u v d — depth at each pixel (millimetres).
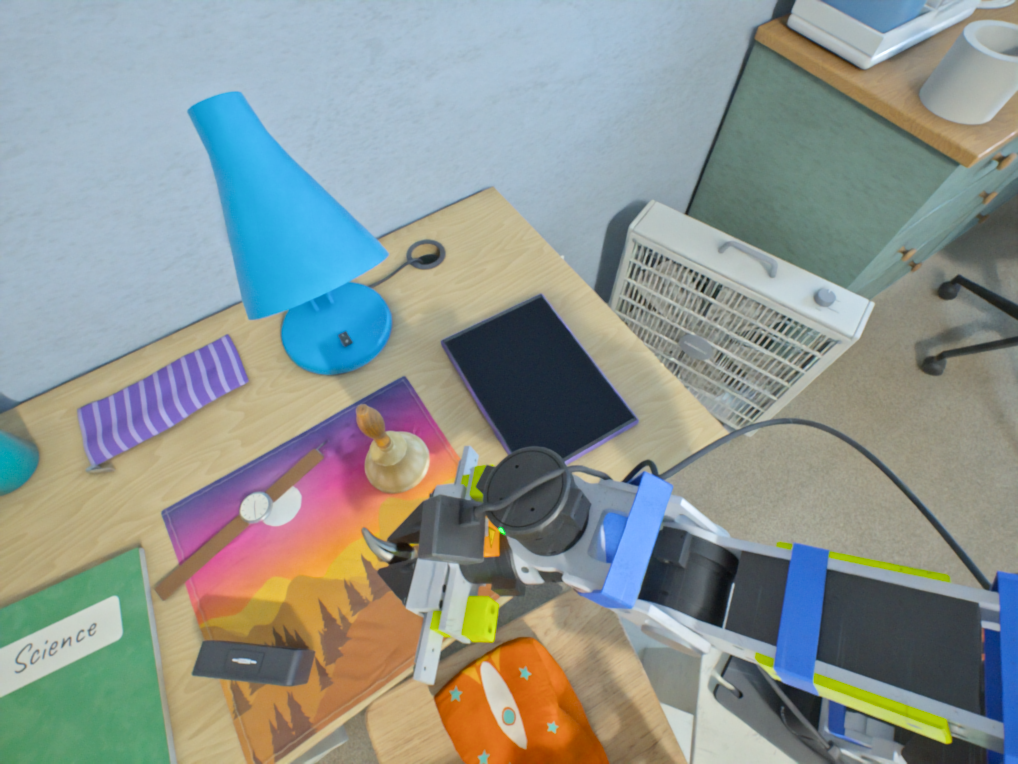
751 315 1148
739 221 1279
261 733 501
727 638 295
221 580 569
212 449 646
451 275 789
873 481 1403
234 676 481
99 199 565
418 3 607
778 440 1461
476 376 686
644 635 1202
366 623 549
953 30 980
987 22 806
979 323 1668
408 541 474
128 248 622
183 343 724
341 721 507
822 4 904
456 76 707
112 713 500
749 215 1244
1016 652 221
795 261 1200
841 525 1344
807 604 281
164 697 512
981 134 825
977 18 1003
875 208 984
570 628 808
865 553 1309
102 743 488
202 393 667
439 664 783
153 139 552
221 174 372
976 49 769
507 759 687
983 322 1670
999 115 850
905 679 242
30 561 579
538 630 806
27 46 445
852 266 1085
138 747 487
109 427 651
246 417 668
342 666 529
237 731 501
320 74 602
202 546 582
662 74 952
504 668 733
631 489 342
